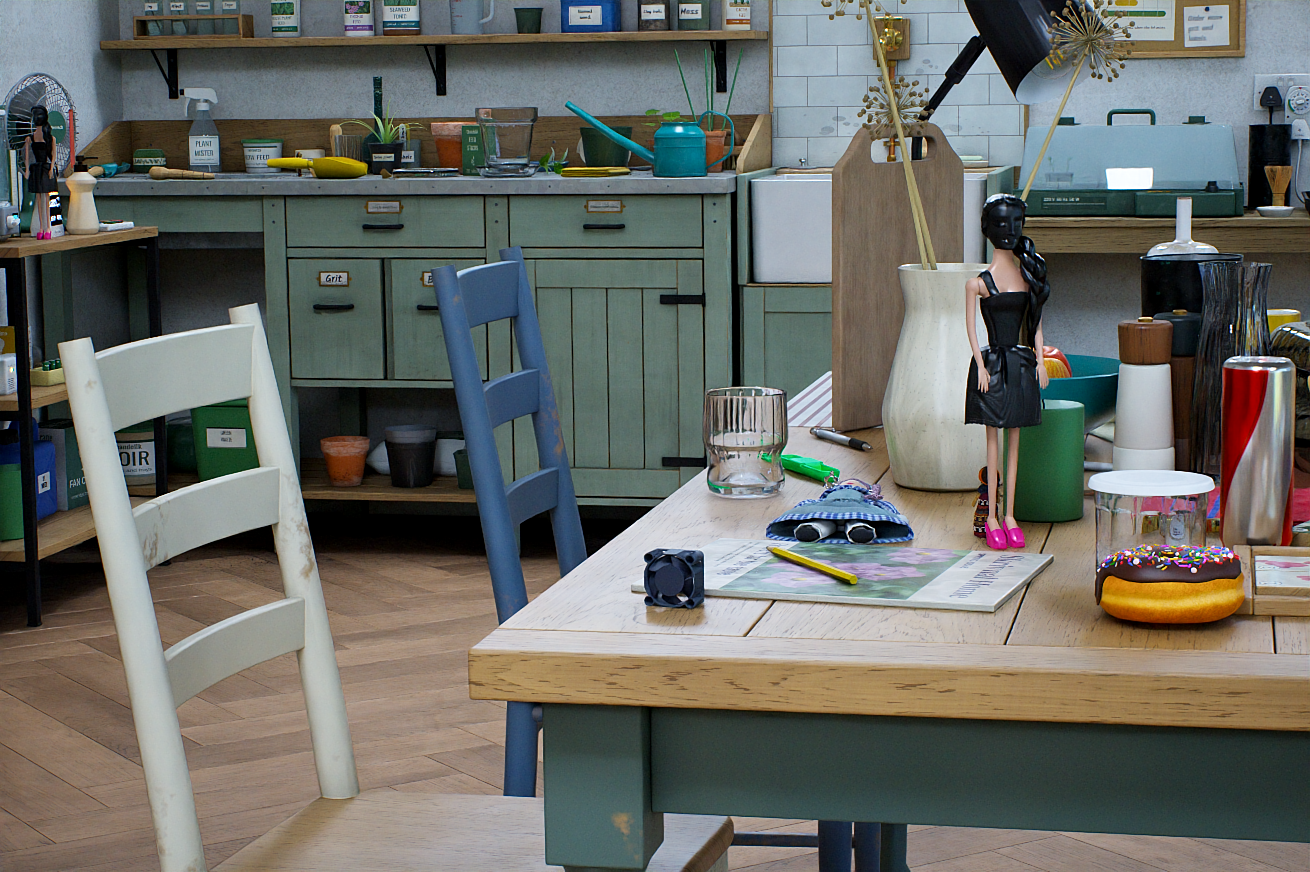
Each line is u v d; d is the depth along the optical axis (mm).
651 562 1956
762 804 1869
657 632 1866
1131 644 1808
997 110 6527
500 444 6304
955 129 6554
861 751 1848
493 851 2367
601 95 6740
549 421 3339
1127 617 1858
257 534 6720
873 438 2838
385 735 4650
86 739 4649
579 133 6740
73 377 2199
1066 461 2290
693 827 2434
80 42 6748
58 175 6115
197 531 2397
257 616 2461
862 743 1847
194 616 5703
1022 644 1812
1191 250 3243
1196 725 1723
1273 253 6446
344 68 6872
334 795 2547
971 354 2450
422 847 2382
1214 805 1802
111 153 6866
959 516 2336
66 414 6526
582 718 1861
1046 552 2156
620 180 6125
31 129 5970
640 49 6703
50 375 5806
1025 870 3818
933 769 1839
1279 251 5960
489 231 6238
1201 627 1859
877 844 3366
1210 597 1837
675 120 6684
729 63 6661
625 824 1865
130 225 6110
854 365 2881
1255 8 6377
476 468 3021
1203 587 1834
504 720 4747
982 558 2100
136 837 4043
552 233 6207
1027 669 1742
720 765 1871
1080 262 6546
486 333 6277
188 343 2421
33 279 6505
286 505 2524
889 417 2481
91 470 2205
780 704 1779
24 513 5587
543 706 1867
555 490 3339
